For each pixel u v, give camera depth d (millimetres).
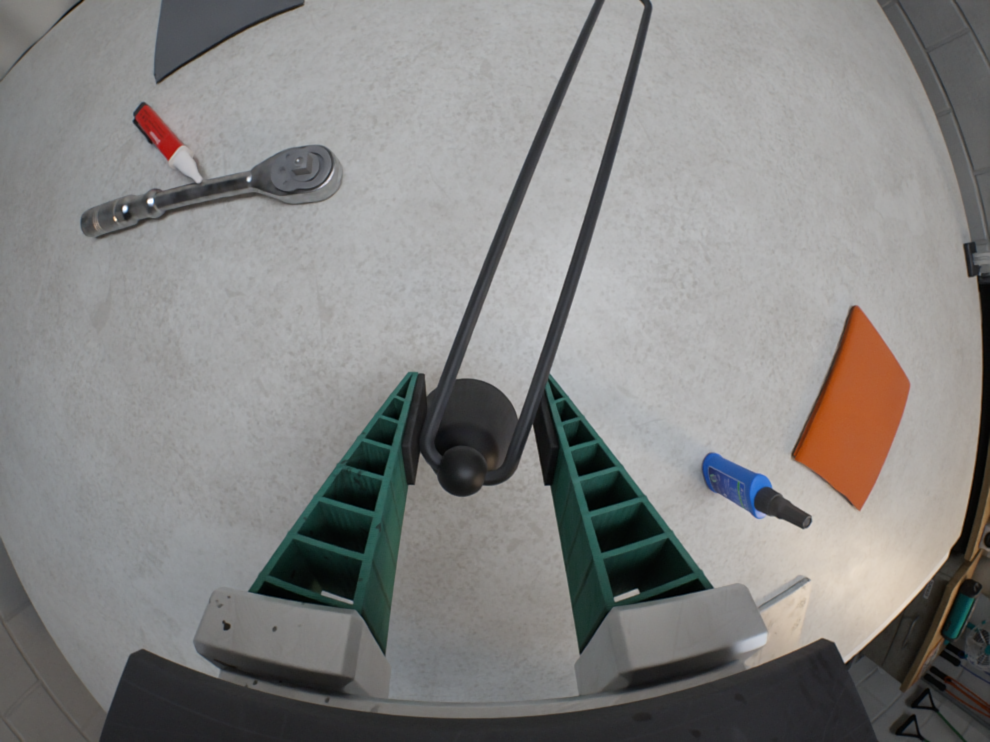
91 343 230
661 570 63
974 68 292
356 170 248
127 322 234
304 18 230
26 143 191
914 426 327
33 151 196
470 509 272
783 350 291
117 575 243
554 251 265
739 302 283
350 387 258
